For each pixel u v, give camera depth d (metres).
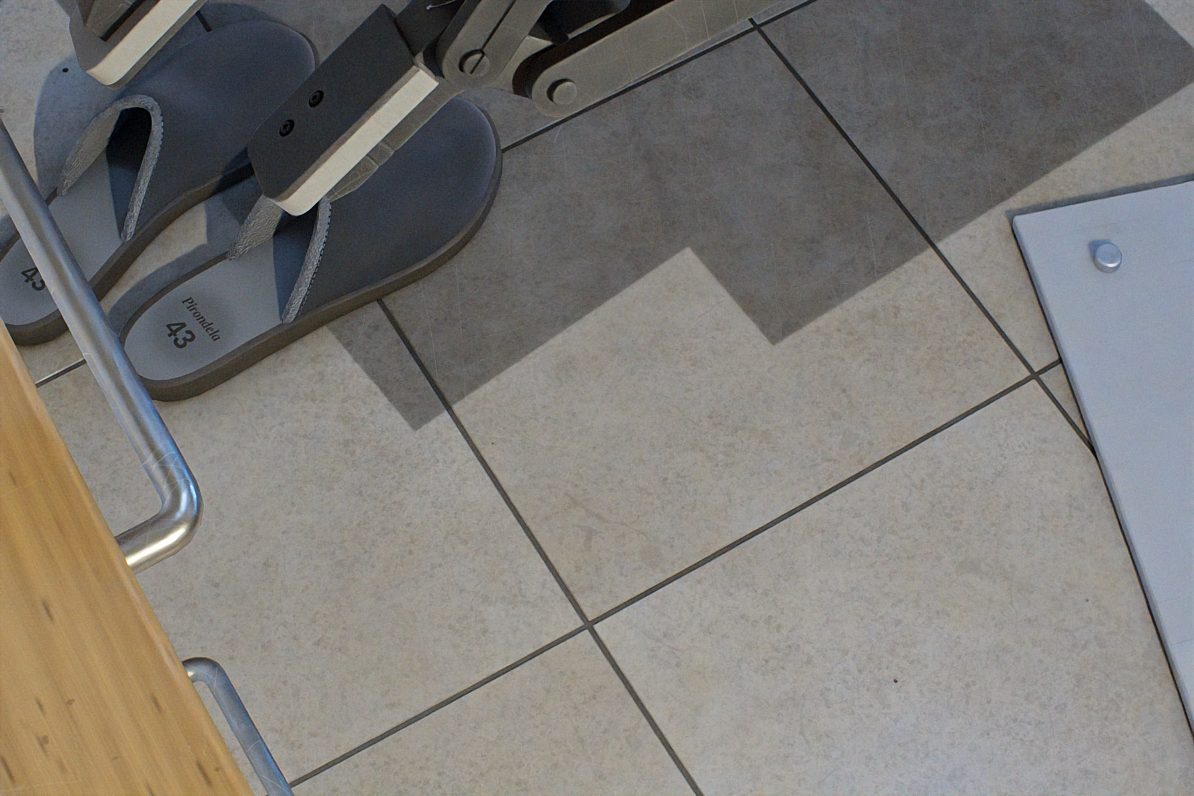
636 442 1.467
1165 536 1.406
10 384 0.453
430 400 1.487
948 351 1.493
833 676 1.381
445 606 1.413
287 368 1.503
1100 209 1.531
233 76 1.560
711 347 1.500
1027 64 1.610
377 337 1.512
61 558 0.433
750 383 1.486
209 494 1.457
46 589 0.429
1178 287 1.498
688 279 1.527
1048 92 1.597
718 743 1.362
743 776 1.351
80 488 0.442
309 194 0.418
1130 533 1.409
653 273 1.531
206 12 1.658
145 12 0.383
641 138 1.587
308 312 1.499
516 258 1.540
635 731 1.368
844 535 1.429
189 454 1.473
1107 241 1.518
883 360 1.491
